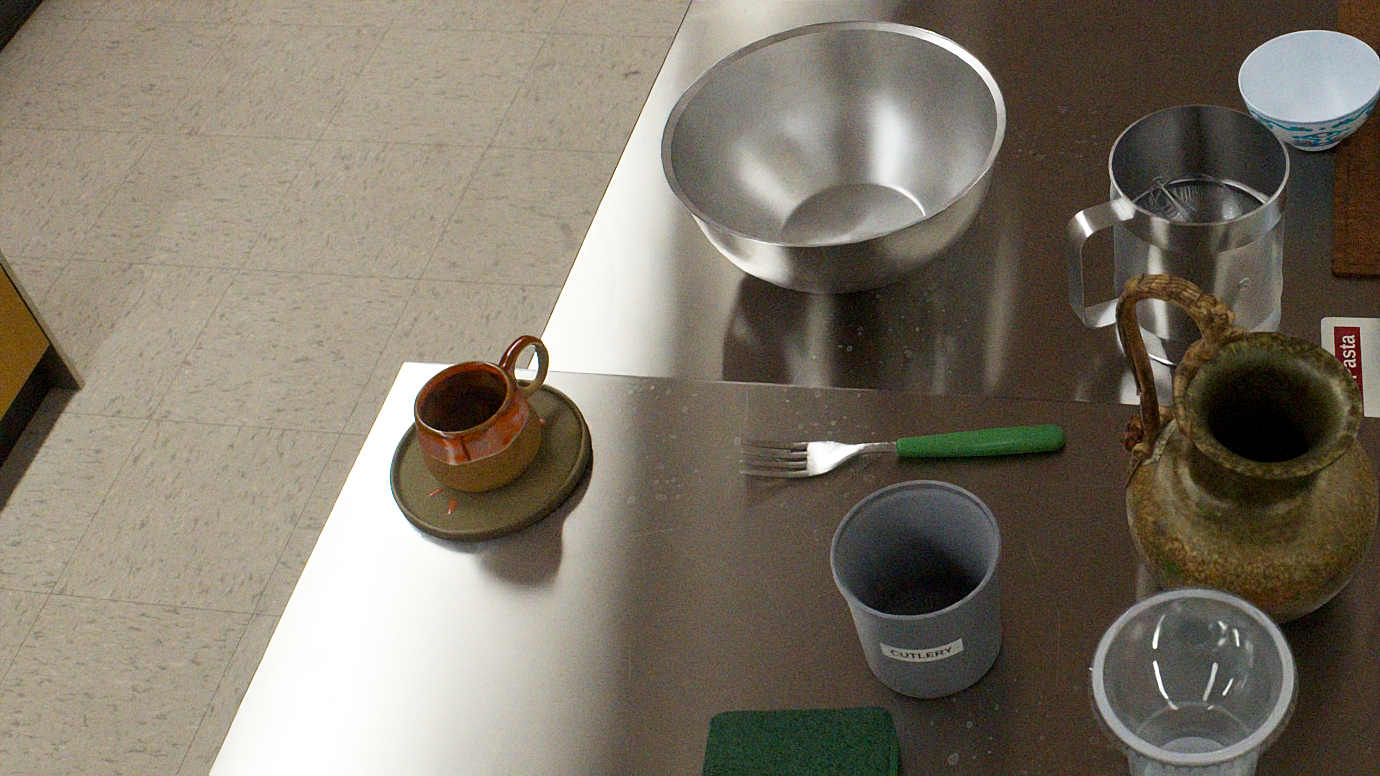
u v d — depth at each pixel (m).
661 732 0.914
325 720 0.911
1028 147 1.469
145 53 2.990
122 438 2.374
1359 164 1.455
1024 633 0.964
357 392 2.446
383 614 0.960
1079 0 1.614
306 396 2.438
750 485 1.032
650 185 1.428
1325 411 0.903
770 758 0.870
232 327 2.529
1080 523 1.017
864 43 1.407
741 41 1.564
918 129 1.428
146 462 2.345
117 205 2.712
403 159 2.798
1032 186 1.435
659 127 1.479
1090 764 0.908
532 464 1.032
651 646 0.951
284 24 3.050
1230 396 0.927
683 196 1.257
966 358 1.301
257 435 2.386
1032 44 1.567
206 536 2.261
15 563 2.216
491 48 3.005
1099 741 0.918
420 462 1.031
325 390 2.447
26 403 2.379
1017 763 0.907
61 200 2.718
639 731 0.914
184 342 2.506
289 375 2.466
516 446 1.003
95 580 2.203
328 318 2.546
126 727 2.052
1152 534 0.916
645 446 1.050
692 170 1.337
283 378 2.461
